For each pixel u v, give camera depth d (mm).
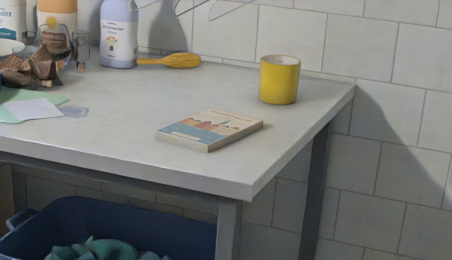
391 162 2043
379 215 2110
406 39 1911
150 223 2330
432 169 2001
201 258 2293
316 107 1852
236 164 1578
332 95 1924
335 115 2062
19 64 2019
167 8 2154
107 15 2054
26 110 1824
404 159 2024
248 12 2061
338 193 2138
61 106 1858
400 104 1977
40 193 2574
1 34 2209
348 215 2149
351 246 2178
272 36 2057
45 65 1968
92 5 2247
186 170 1554
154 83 1996
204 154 1620
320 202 2117
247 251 2327
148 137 1697
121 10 2031
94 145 1661
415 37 1900
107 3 2048
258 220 2274
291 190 2195
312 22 1998
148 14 2184
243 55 2111
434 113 1948
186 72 2072
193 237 2285
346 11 1950
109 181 1687
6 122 1771
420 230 2074
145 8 2181
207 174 1538
